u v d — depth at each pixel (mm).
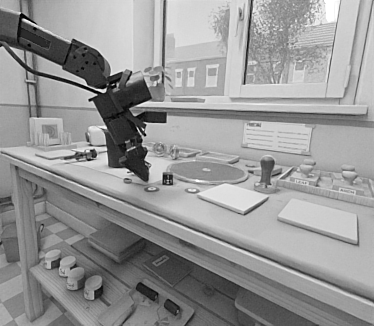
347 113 722
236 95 1115
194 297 932
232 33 1108
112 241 1177
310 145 820
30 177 886
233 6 1088
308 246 329
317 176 661
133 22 1256
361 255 313
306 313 335
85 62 402
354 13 816
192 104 1059
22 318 1117
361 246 335
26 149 950
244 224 386
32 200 1020
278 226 385
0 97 1824
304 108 790
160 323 806
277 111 845
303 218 398
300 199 519
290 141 854
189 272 1074
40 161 756
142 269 1091
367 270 282
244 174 686
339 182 576
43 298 1239
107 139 701
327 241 345
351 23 824
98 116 1551
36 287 1092
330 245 334
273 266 315
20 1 1817
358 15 827
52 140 1018
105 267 1084
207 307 887
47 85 1915
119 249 1111
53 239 1793
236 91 1113
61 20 1661
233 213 428
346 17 830
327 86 894
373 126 710
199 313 859
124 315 802
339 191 549
